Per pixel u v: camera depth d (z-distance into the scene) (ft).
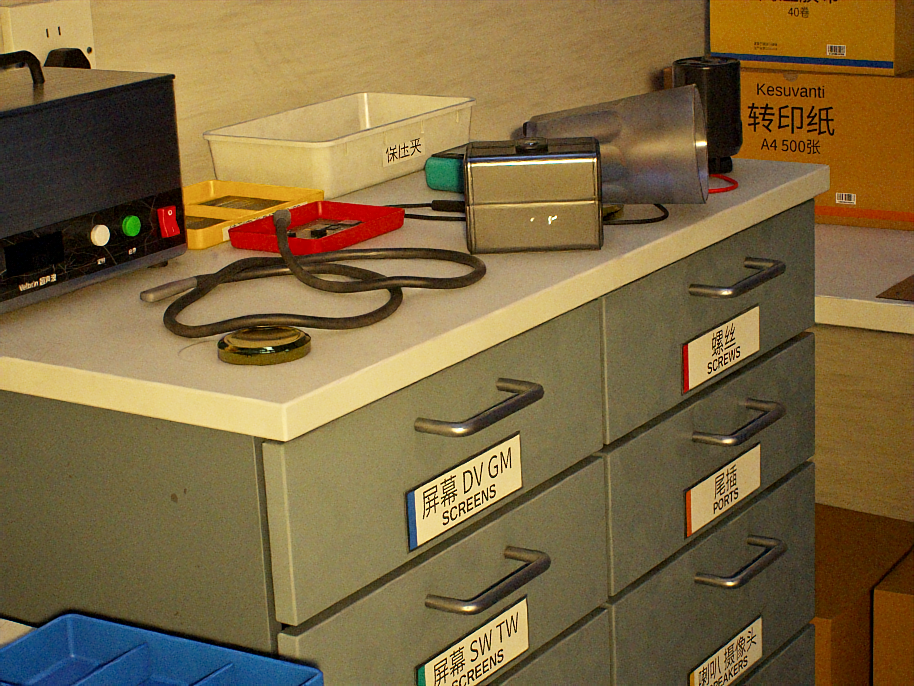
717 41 7.170
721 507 5.134
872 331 8.286
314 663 3.771
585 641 4.632
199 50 5.493
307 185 5.227
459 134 5.678
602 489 4.615
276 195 5.207
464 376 4.082
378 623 3.930
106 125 4.353
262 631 3.751
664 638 4.964
